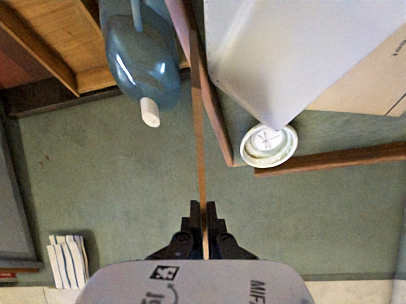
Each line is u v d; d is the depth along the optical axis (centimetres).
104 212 90.7
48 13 58.2
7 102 85.1
